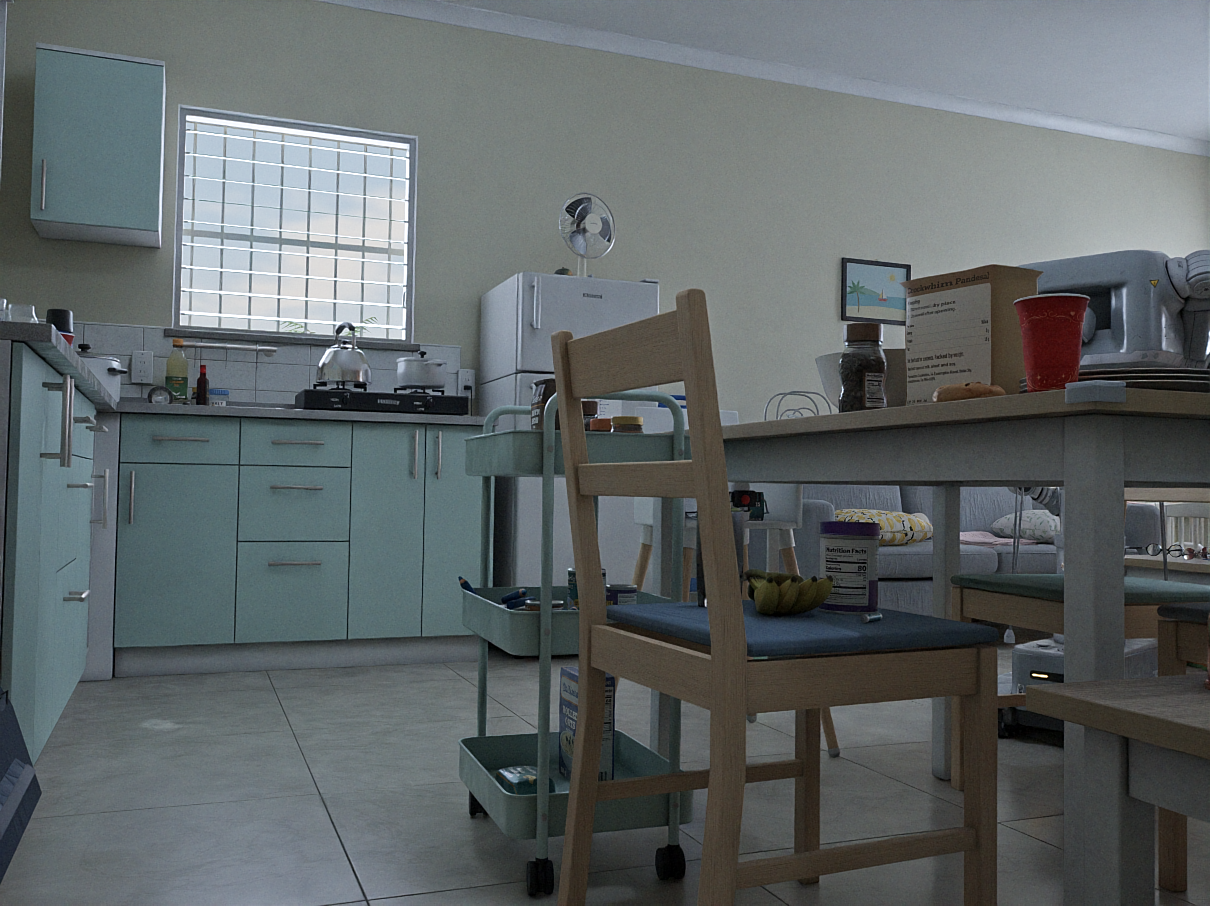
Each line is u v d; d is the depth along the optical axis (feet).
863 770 8.003
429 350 14.345
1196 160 19.616
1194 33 14.973
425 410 12.603
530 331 12.808
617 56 15.472
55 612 7.396
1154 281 8.719
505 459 5.681
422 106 14.411
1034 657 8.875
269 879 5.612
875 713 10.079
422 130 14.402
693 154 15.873
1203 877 5.856
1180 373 4.008
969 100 17.550
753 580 5.059
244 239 14.303
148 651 11.450
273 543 11.795
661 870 5.652
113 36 13.046
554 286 12.935
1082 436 3.720
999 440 4.135
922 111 17.409
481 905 5.307
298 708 9.902
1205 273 8.623
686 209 15.805
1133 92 17.191
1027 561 14.340
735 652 4.053
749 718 9.582
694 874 5.780
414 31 14.400
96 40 12.976
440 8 14.414
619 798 5.228
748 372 16.105
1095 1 14.052
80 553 9.097
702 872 4.059
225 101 13.496
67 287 12.784
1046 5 14.188
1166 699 3.131
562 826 5.501
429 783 7.471
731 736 4.035
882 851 4.356
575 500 5.148
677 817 5.649
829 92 16.770
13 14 12.658
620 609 5.133
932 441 4.506
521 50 14.943
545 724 5.423
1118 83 16.826
